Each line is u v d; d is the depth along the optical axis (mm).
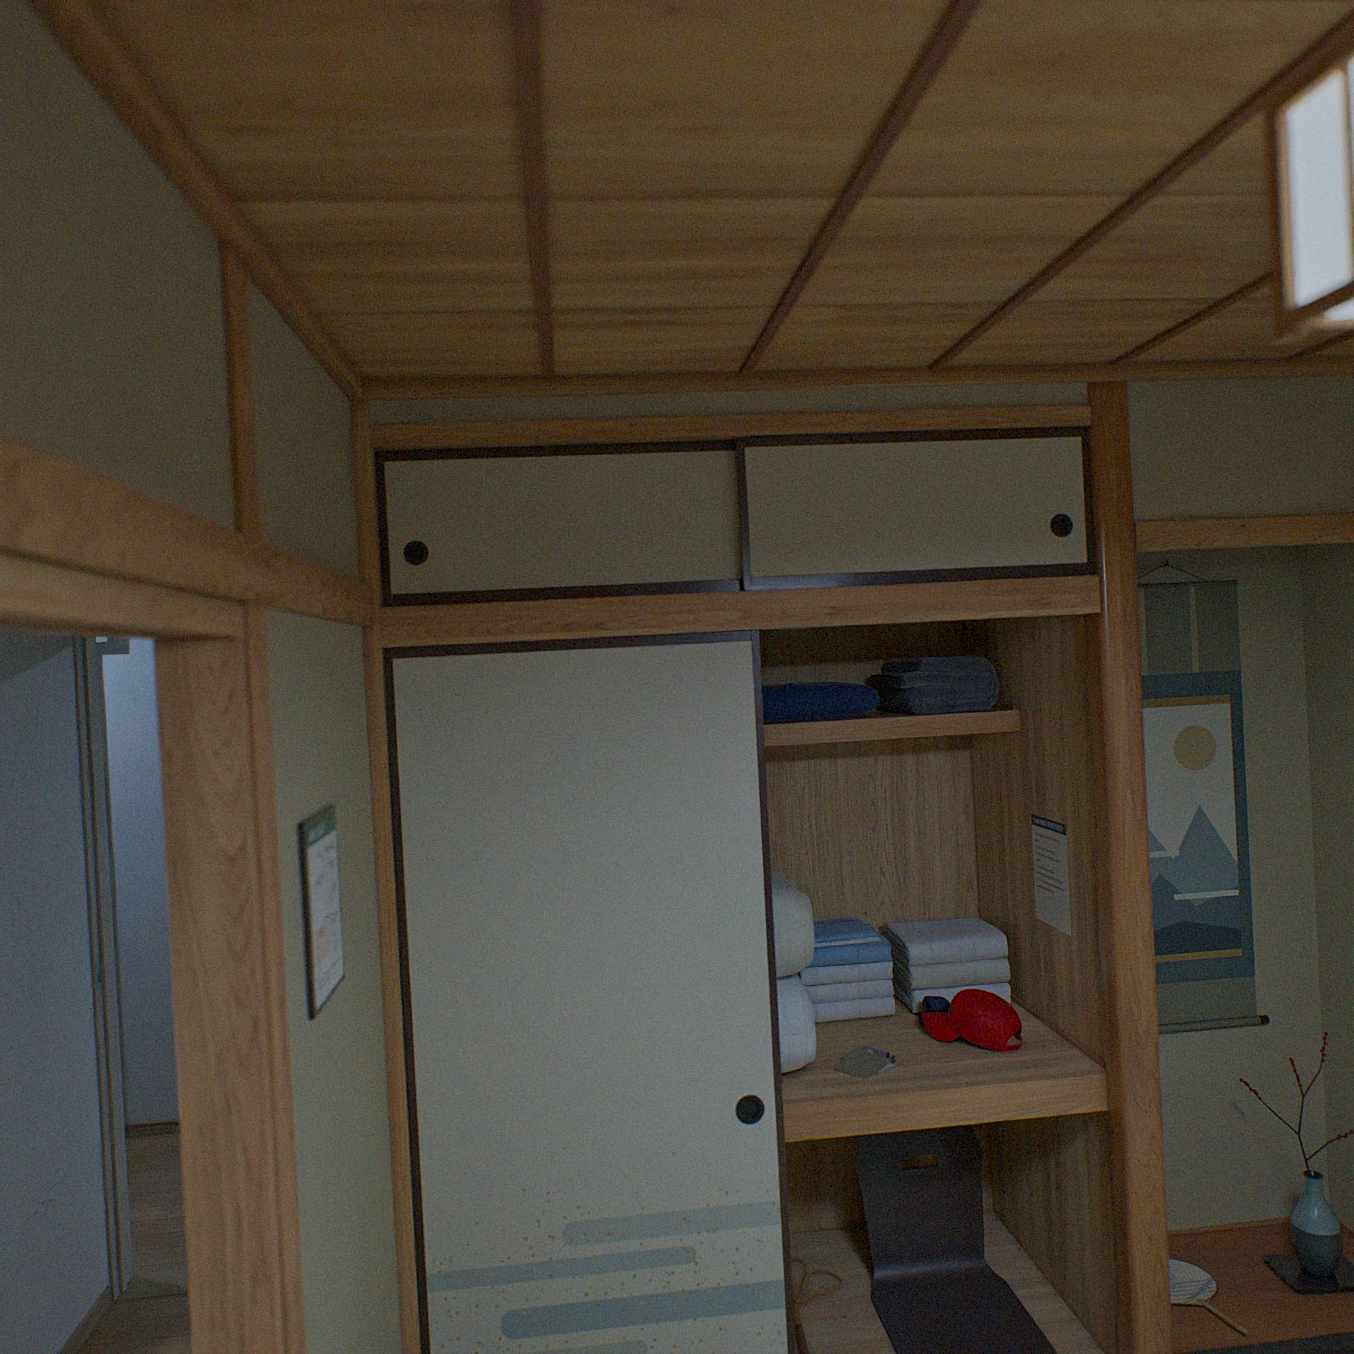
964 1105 2573
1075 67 1202
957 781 3439
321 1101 1771
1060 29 1126
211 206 1354
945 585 2474
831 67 1176
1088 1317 2820
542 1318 2401
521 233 1579
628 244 1641
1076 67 1202
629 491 2445
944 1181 3145
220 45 1078
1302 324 913
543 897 2397
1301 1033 3170
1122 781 2516
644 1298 2425
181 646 1428
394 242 1588
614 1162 2416
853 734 2994
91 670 3284
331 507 2094
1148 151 1419
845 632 3398
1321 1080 3177
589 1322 2412
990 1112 2580
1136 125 1345
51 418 947
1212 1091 3142
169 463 1230
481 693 2380
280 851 1605
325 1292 1732
